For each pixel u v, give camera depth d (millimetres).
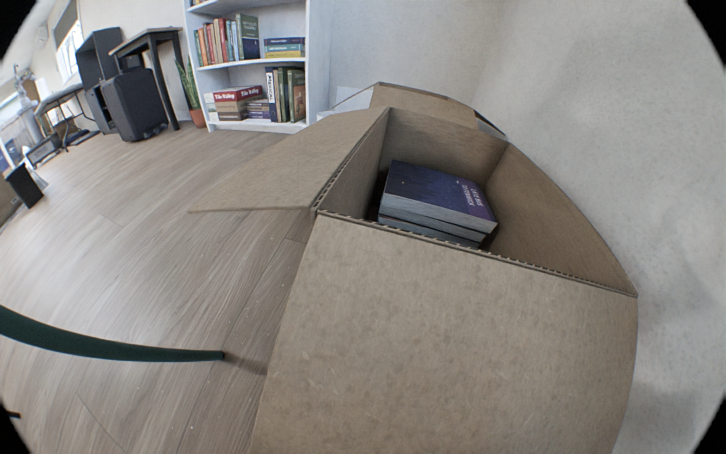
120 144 897
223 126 1030
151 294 301
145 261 350
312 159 166
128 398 155
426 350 80
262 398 70
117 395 147
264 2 600
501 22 538
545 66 340
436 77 852
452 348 79
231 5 558
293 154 195
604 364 67
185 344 259
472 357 78
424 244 97
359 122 267
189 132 1009
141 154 764
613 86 159
